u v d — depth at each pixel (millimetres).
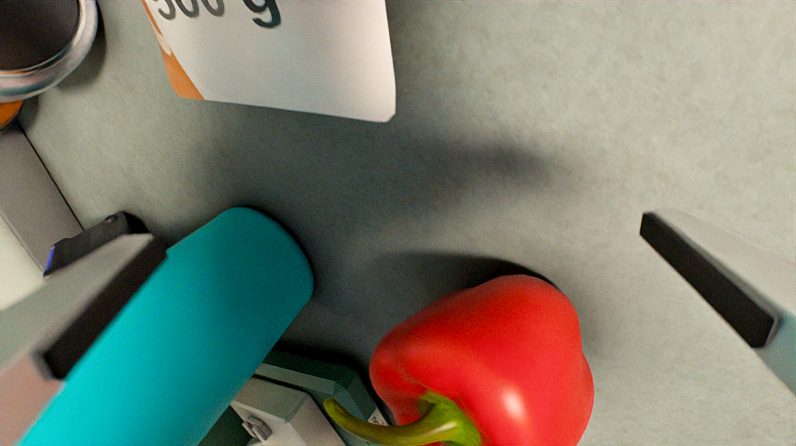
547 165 150
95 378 155
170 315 183
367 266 229
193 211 286
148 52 219
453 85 151
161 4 130
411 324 156
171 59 158
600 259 160
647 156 131
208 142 236
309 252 246
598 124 133
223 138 228
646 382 181
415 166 178
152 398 165
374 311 248
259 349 217
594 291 169
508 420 128
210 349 189
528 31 128
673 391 176
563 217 159
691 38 106
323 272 251
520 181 159
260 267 220
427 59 150
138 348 169
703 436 181
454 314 147
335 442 296
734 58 103
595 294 170
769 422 159
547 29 125
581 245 161
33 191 390
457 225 185
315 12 113
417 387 160
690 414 178
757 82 103
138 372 165
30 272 401
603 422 209
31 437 134
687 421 181
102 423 149
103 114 280
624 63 119
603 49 120
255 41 127
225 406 204
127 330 171
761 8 94
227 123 219
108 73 249
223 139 228
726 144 116
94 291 57
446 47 144
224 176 246
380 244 214
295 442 278
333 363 284
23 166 382
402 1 141
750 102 106
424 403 165
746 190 119
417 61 152
